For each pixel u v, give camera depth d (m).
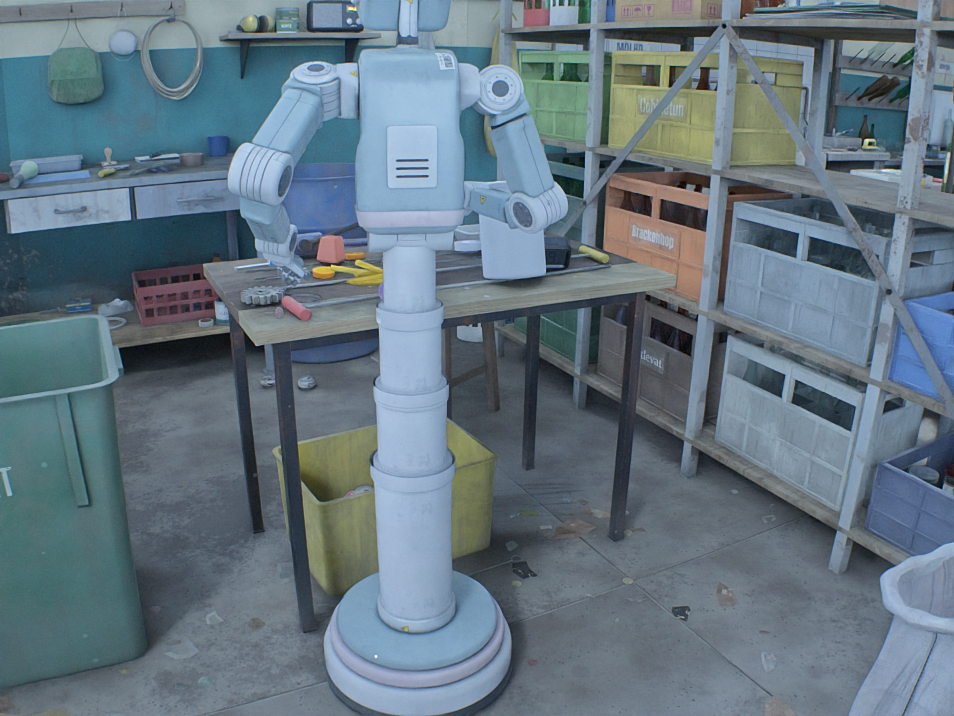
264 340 1.480
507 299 1.711
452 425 2.231
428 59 1.246
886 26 1.643
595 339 3.070
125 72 3.267
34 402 1.361
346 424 2.865
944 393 1.666
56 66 3.036
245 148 1.142
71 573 1.506
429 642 1.551
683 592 1.955
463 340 3.758
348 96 1.286
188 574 1.971
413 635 1.570
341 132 3.834
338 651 1.563
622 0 2.524
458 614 1.638
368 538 1.912
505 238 1.749
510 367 3.437
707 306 2.330
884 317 1.790
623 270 1.953
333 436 2.144
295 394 3.111
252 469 2.109
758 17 1.986
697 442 2.457
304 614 1.766
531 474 2.542
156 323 3.189
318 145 3.799
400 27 1.275
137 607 1.623
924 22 1.557
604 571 2.045
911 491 1.825
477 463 2.014
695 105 2.317
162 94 3.301
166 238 3.585
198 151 3.534
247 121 3.599
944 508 1.746
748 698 1.590
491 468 2.052
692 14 2.275
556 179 3.370
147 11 3.209
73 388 1.387
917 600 1.313
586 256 2.044
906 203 1.688
